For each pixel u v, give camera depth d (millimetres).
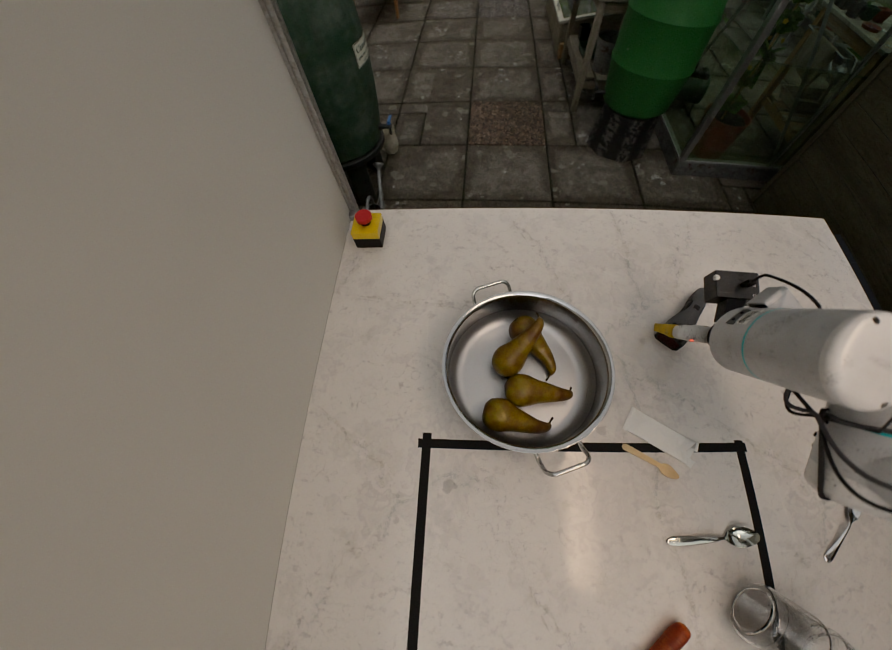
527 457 552
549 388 546
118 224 254
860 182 1244
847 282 651
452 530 512
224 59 357
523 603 464
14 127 172
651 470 529
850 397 246
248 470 437
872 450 270
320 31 1175
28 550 184
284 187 511
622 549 484
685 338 487
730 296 438
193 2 300
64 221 211
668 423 559
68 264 217
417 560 497
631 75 1629
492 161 2173
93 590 225
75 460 222
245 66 395
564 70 2634
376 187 2135
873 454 269
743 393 570
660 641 417
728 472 517
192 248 337
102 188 238
